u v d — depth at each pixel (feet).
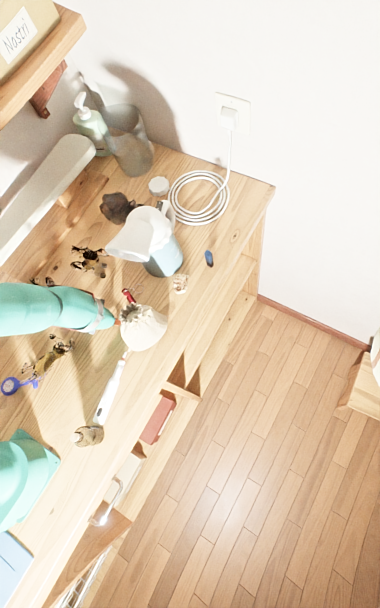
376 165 2.137
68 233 2.923
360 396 3.993
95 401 2.393
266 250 3.903
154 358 2.441
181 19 1.970
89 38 2.473
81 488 2.208
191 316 2.514
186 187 2.933
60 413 2.398
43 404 2.437
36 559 2.111
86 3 2.256
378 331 2.354
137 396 2.364
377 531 4.262
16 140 2.634
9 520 2.039
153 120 2.903
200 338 3.830
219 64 2.086
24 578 2.092
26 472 2.052
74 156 2.747
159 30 2.105
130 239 2.036
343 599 4.117
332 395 4.863
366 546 4.230
